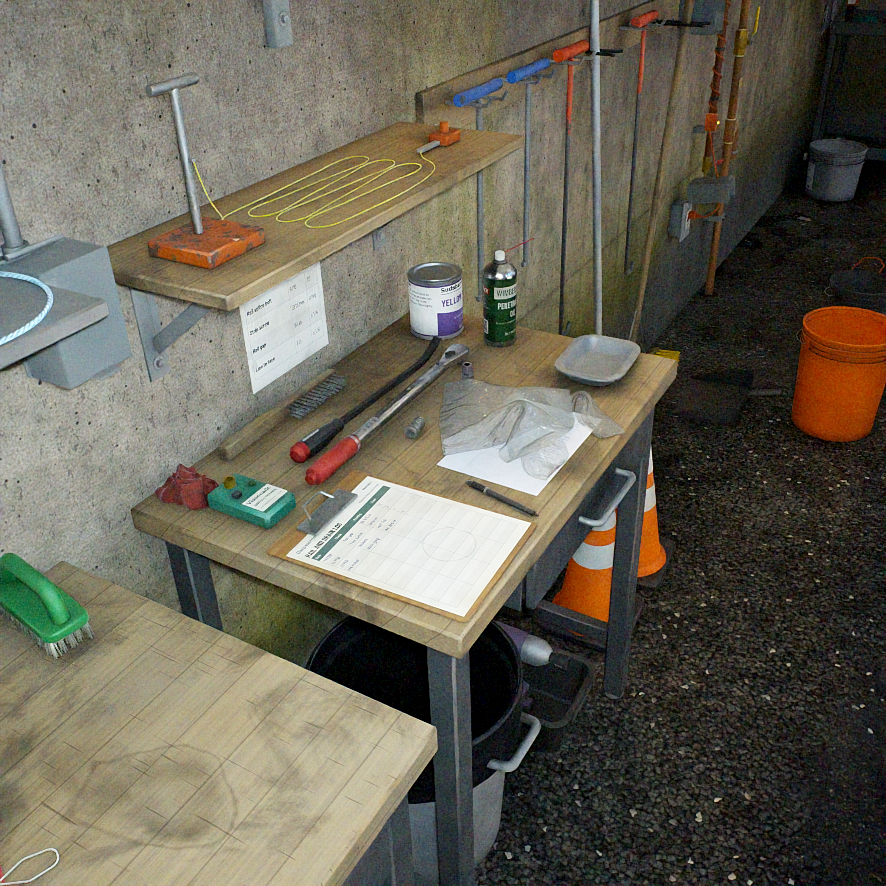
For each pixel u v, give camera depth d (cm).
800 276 428.8
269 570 130.6
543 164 243.0
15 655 116.4
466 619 119.0
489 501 140.7
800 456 304.8
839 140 521.5
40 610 117.1
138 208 130.7
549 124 240.2
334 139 165.0
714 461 303.8
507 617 244.3
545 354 180.7
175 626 119.9
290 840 93.5
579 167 264.4
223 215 136.5
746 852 186.6
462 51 194.8
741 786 199.6
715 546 267.4
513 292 178.7
